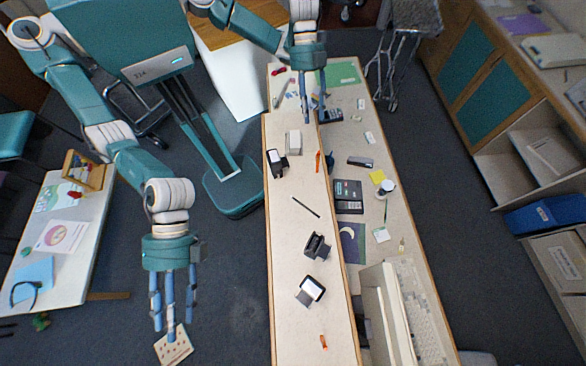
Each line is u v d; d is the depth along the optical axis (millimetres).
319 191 822
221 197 1697
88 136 545
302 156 888
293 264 711
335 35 2992
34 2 2385
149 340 1522
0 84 2108
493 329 1545
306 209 791
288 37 741
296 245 737
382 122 2342
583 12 1536
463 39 1986
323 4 3319
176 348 1494
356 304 944
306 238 747
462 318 1574
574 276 1467
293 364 601
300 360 605
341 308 658
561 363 1462
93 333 1541
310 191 822
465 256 1755
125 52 655
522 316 1578
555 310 1593
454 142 2229
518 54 1528
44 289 1269
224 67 1797
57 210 1485
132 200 1968
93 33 587
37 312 1596
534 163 1589
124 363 1468
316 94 1470
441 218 1890
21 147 1699
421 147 2204
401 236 1084
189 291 487
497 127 1754
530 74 1467
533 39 1491
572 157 1593
